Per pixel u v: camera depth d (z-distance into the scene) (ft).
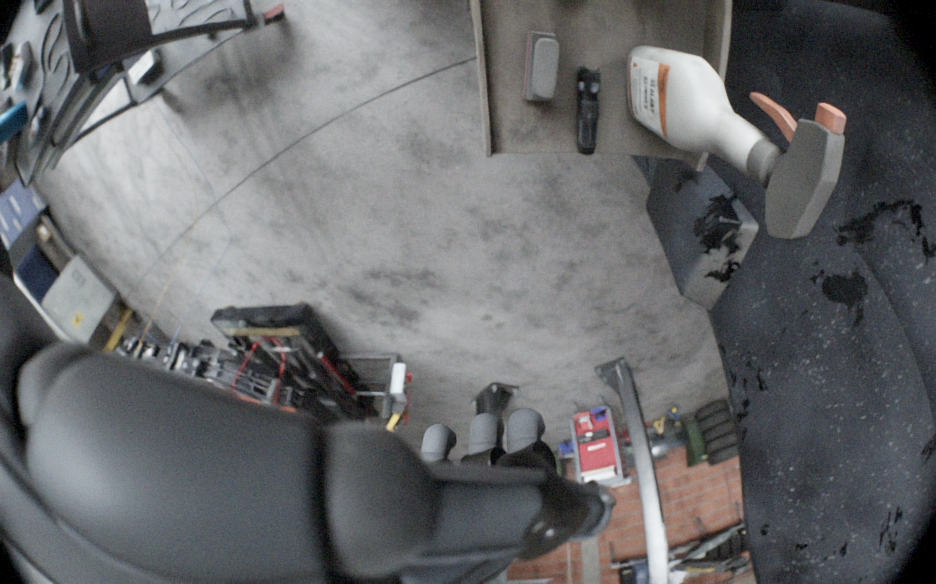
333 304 6.242
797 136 0.274
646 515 5.117
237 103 3.018
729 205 0.895
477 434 0.305
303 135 3.546
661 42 0.705
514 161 3.920
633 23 0.678
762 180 0.423
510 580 13.063
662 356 7.952
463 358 7.757
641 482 5.747
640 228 4.629
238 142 3.472
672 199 1.266
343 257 5.254
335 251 5.148
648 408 11.561
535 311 6.306
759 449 0.601
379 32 2.614
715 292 1.069
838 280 0.375
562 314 6.378
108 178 3.278
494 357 7.708
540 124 1.030
